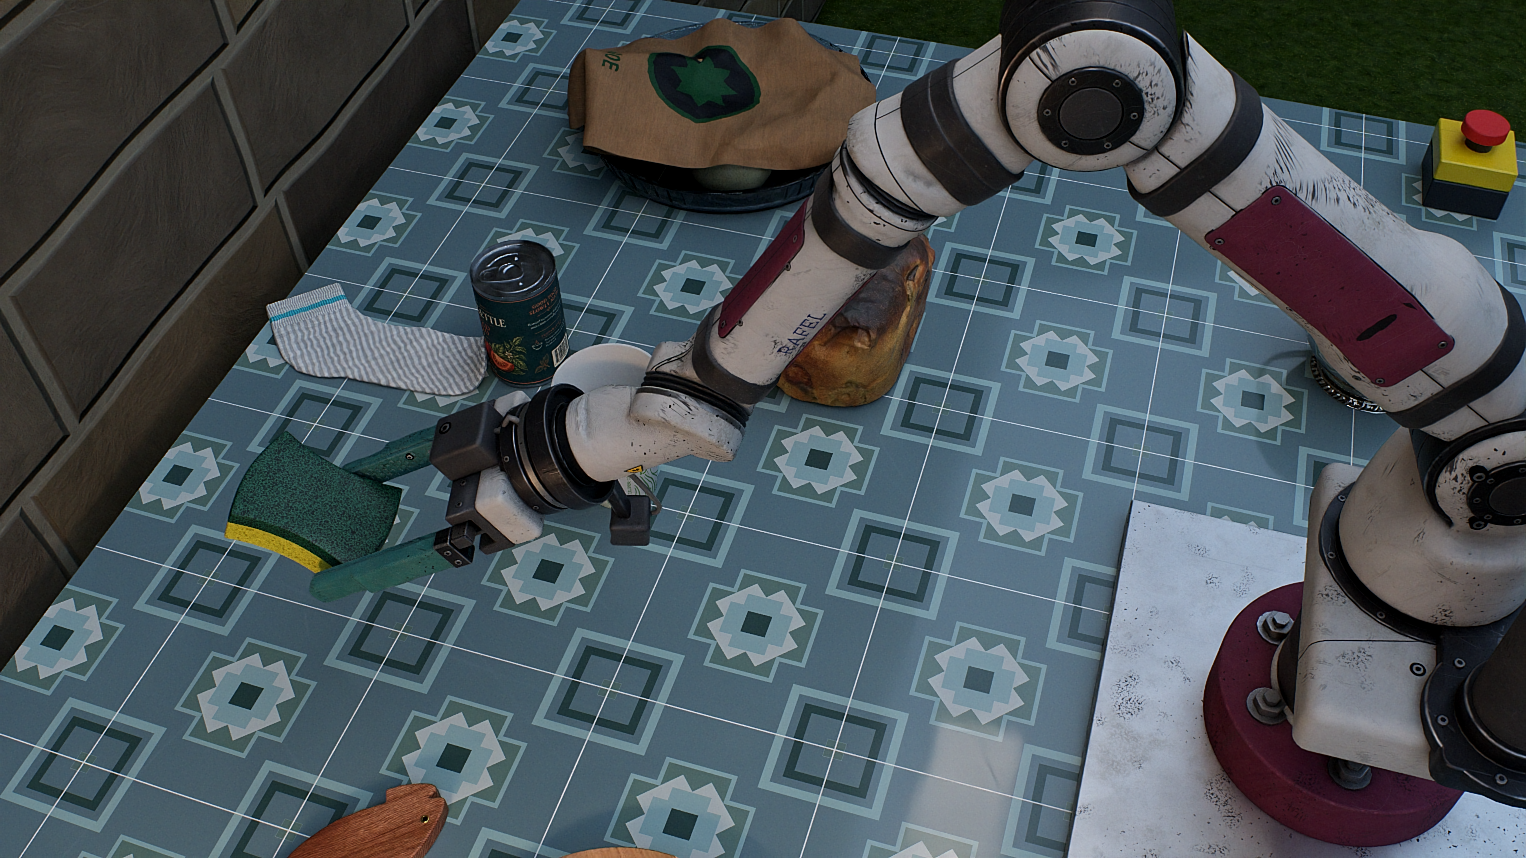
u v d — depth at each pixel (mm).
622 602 993
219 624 986
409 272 1231
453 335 1171
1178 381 1126
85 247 1034
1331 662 714
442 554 763
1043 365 1141
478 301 1078
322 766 910
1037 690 939
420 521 1045
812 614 984
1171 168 562
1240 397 1114
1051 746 911
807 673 952
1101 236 1246
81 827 882
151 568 1020
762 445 1089
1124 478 1060
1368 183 1292
